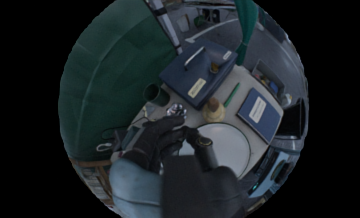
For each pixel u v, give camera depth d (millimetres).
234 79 290
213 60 232
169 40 366
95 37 85
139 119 356
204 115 282
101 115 318
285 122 328
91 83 194
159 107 348
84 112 204
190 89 230
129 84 382
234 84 286
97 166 245
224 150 239
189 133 151
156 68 450
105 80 254
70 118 104
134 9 112
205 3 583
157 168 99
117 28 140
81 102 175
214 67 213
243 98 266
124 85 360
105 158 527
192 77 237
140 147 60
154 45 336
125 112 469
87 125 243
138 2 84
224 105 271
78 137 172
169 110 322
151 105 362
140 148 59
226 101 273
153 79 490
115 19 94
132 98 455
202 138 125
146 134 81
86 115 221
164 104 326
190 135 148
